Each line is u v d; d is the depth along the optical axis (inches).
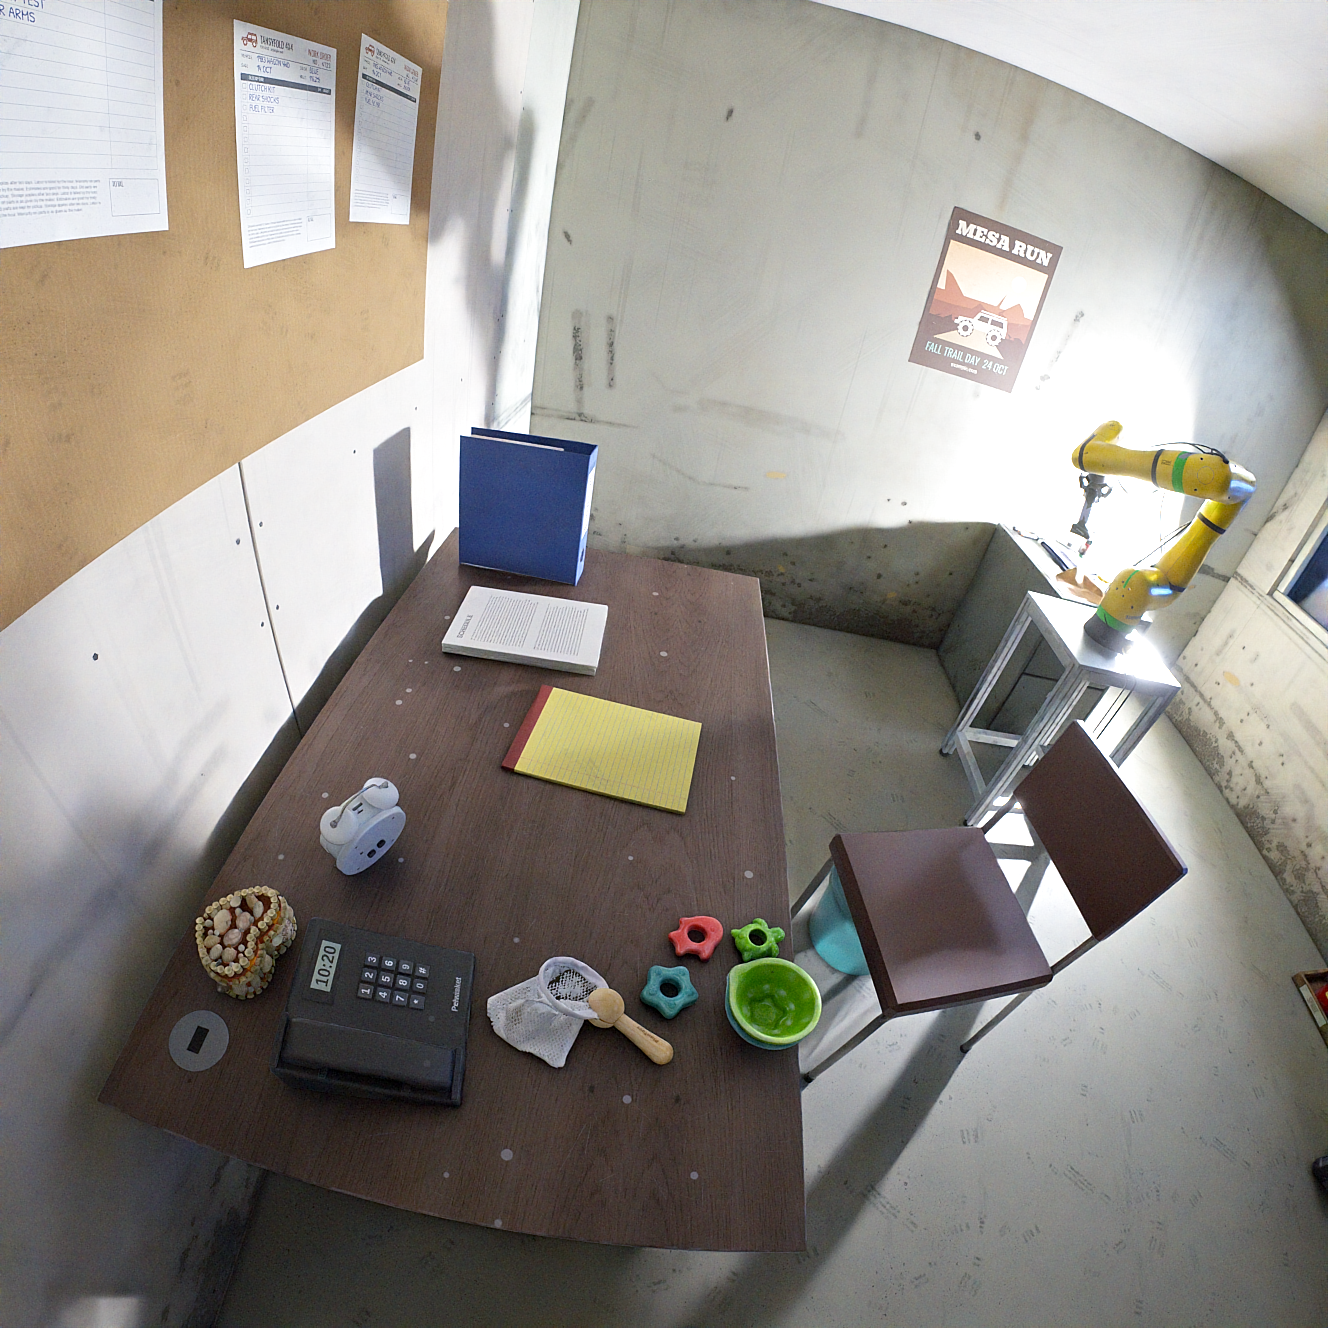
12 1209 13.90
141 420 19.38
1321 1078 49.11
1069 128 59.83
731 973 27.18
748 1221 20.33
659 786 39.08
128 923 23.25
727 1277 35.86
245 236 21.81
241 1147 18.66
